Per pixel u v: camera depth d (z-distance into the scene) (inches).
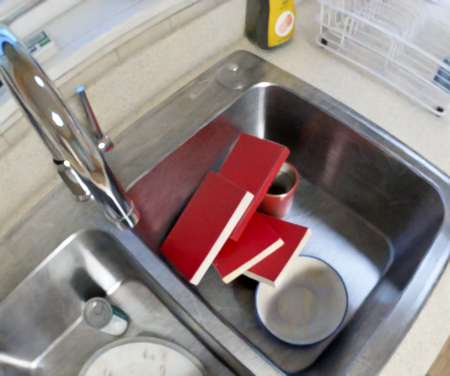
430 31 27.15
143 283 24.48
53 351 21.97
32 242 18.33
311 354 21.17
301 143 25.90
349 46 25.54
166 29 21.05
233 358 14.85
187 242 23.75
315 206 26.80
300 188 27.72
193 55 23.87
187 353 21.00
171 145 21.13
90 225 18.68
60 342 22.35
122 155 21.03
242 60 24.91
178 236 24.54
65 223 18.84
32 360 21.21
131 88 21.49
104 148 18.54
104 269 22.40
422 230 20.30
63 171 17.06
